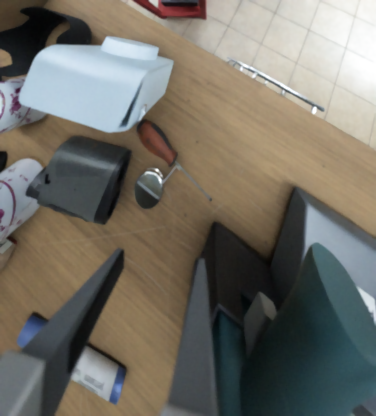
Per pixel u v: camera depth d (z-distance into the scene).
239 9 1.192
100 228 0.197
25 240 0.195
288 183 0.206
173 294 0.179
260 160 0.214
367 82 1.023
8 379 0.056
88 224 0.198
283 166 0.212
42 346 0.063
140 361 0.165
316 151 0.216
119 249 0.095
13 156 0.221
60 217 0.201
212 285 0.143
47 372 0.059
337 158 0.213
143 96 0.139
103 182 0.180
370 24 1.137
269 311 0.123
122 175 0.201
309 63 1.065
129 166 0.215
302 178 0.207
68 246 0.192
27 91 0.125
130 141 0.224
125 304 0.177
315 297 0.094
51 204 0.176
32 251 0.192
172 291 0.180
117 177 0.186
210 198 0.193
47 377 0.058
